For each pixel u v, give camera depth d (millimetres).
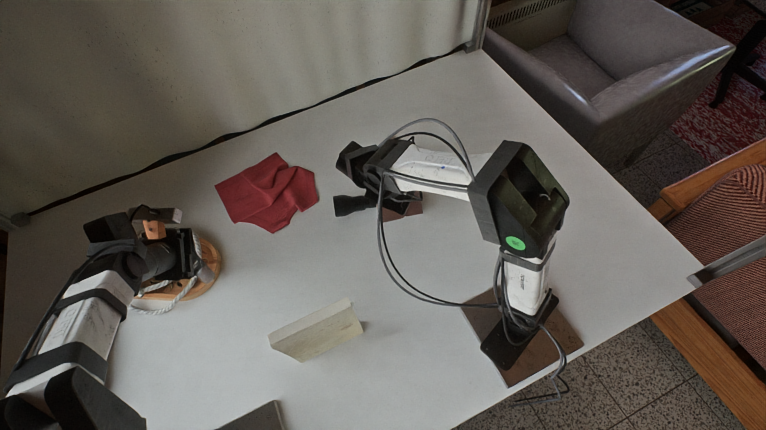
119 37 791
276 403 740
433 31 1155
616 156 1548
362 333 801
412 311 817
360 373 761
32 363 376
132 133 989
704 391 1419
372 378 754
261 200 985
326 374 764
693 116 2083
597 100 1320
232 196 1004
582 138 1269
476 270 854
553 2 1916
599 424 1390
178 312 853
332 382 756
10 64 745
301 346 679
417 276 856
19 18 700
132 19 781
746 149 1217
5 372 813
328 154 1057
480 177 438
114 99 901
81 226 993
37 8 704
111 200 1030
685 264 826
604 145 1336
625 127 1304
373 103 1147
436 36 1171
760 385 1166
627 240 864
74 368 355
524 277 565
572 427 1391
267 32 926
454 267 861
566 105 1265
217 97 1008
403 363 765
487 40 1462
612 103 1238
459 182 484
